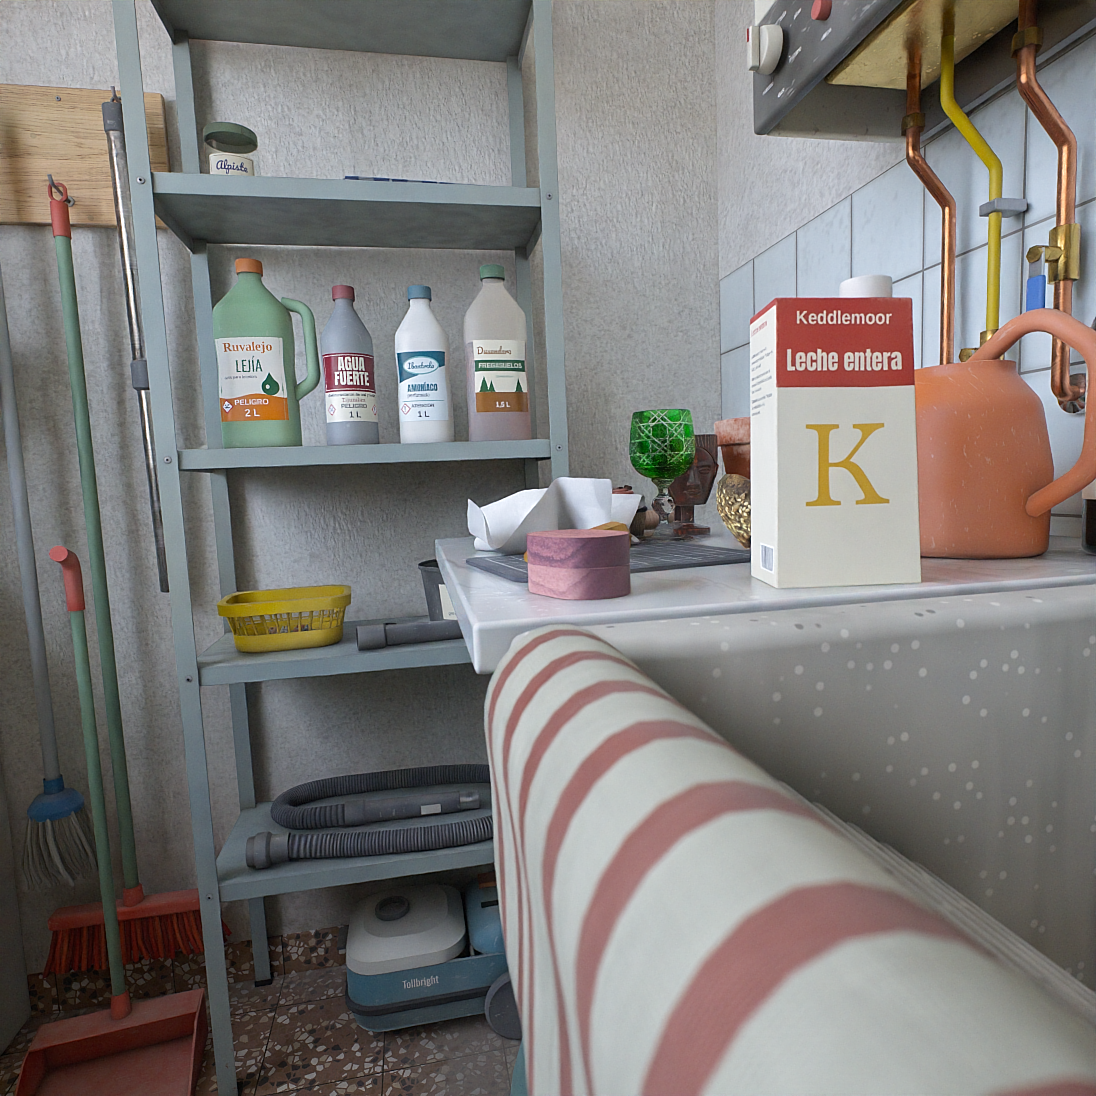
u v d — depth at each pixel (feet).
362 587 4.529
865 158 3.253
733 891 0.381
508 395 3.827
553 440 3.678
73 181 3.940
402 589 4.580
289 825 4.077
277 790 4.542
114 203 3.820
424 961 3.927
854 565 1.525
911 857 1.256
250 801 4.413
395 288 4.398
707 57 4.650
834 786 1.211
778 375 1.485
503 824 0.954
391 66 4.275
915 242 2.973
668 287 4.742
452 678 4.700
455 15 3.915
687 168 4.692
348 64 4.227
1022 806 1.294
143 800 4.386
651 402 4.794
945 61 2.332
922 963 0.304
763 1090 0.287
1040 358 2.423
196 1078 3.801
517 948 0.903
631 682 0.745
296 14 3.855
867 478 1.510
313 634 3.763
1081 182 2.242
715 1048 0.320
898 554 1.522
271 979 4.541
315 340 3.698
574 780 0.604
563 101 4.494
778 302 1.471
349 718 4.590
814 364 1.486
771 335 1.504
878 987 0.292
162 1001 4.039
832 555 1.524
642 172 4.636
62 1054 3.935
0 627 4.139
